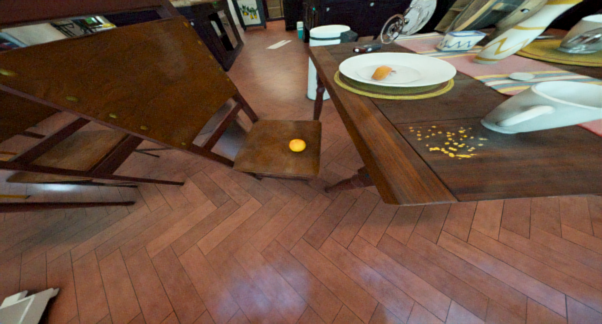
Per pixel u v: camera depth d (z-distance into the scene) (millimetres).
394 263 603
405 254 620
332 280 583
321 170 934
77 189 979
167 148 956
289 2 3648
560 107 128
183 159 1092
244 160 506
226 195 867
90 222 819
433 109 220
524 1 327
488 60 298
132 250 709
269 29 4605
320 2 1568
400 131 194
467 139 176
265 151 535
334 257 631
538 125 148
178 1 1454
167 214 816
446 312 506
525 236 630
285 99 1577
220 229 742
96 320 557
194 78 343
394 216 722
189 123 331
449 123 197
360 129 202
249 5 4065
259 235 711
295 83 1825
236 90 487
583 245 596
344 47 468
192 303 569
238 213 790
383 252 630
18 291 635
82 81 180
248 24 4506
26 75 145
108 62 205
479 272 566
